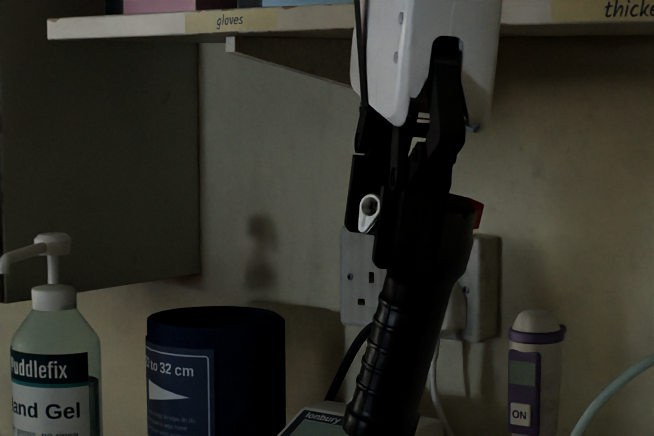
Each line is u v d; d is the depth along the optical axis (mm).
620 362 1076
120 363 1455
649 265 1053
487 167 1141
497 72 1128
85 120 1240
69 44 1220
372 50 662
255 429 1175
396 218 662
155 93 1304
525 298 1128
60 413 1106
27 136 1190
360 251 1194
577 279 1095
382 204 659
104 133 1258
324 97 1247
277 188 1292
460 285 1130
